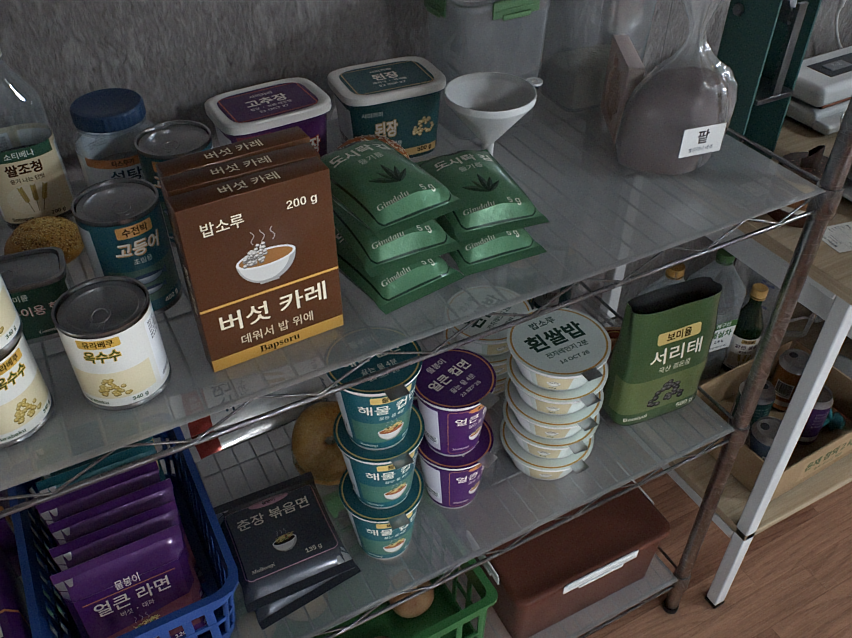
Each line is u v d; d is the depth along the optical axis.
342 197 0.701
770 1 1.017
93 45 0.879
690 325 1.095
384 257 0.702
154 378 0.656
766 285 1.610
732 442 1.200
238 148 0.651
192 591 0.895
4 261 0.712
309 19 0.981
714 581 1.506
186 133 0.798
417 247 0.714
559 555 1.315
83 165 0.826
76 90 0.898
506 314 0.770
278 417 1.164
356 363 0.823
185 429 1.116
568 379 0.965
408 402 0.839
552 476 1.094
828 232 1.102
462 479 1.017
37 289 0.686
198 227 0.596
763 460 1.392
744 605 1.542
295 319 0.699
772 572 1.596
